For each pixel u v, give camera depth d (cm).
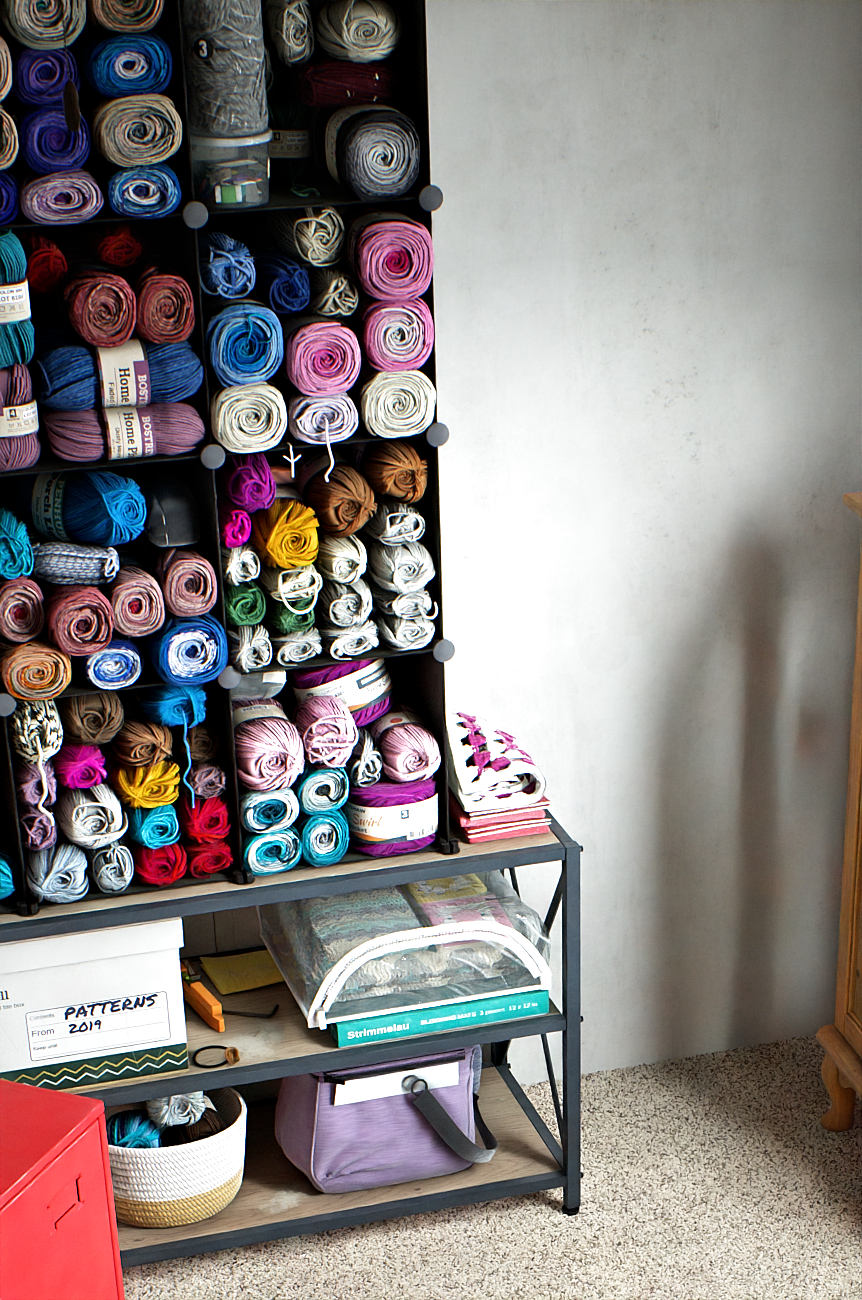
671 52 386.8
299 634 373.1
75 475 358.0
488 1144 432.8
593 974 461.3
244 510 363.4
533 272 396.1
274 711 383.5
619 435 413.5
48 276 342.9
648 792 447.0
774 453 424.0
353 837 392.9
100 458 353.6
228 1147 412.4
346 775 386.2
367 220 348.9
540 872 447.6
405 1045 406.2
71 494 357.0
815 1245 427.0
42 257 341.1
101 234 344.7
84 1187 283.4
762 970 473.0
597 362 406.4
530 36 378.9
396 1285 415.8
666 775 446.6
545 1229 429.1
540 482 413.0
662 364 410.1
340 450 377.0
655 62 386.7
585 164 390.7
